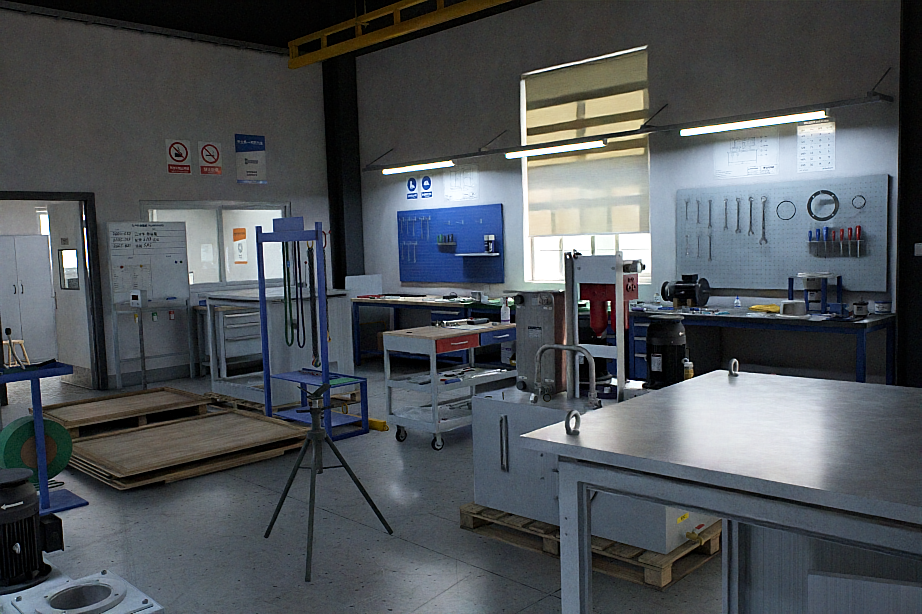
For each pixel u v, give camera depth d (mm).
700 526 3588
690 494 1532
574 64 8078
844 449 1543
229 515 4524
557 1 8143
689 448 1586
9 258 10839
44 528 2729
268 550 3984
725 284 7078
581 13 7947
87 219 8577
